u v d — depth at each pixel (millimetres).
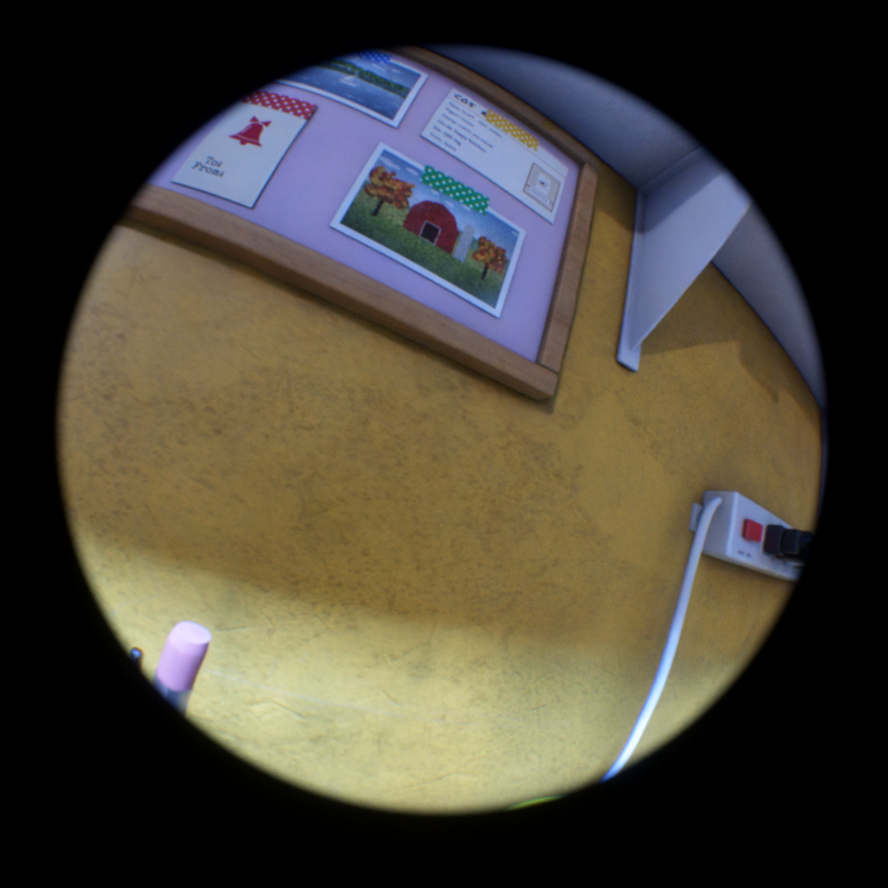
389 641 167
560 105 238
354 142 173
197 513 140
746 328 350
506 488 202
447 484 187
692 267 217
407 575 174
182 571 135
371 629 164
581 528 221
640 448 251
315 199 162
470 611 186
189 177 137
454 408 194
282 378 160
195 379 145
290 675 147
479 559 191
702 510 274
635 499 244
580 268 221
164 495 136
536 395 207
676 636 218
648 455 254
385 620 167
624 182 285
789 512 366
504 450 204
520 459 208
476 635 186
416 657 171
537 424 215
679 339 287
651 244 263
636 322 253
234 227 141
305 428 162
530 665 197
